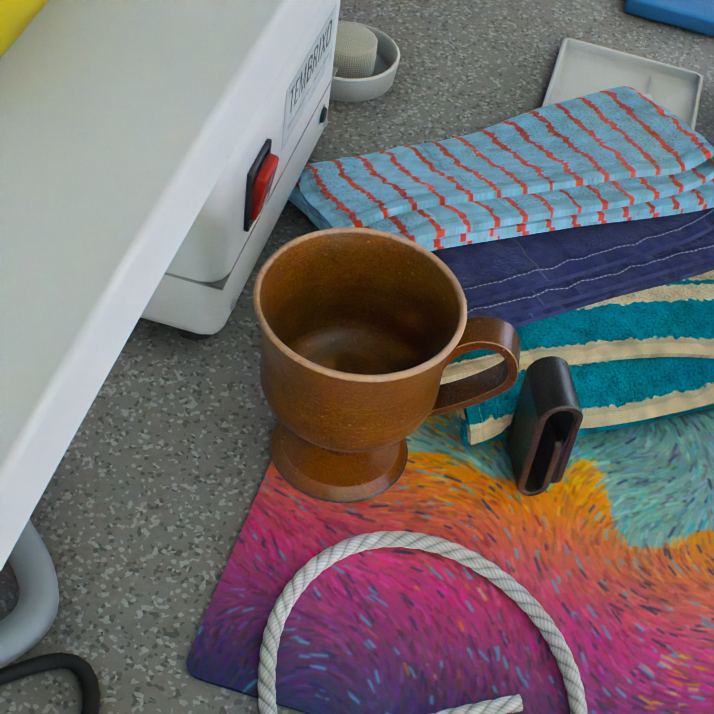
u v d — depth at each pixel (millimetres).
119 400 712
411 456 705
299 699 606
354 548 656
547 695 619
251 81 304
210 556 654
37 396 231
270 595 641
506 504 690
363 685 614
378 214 741
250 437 705
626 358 728
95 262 253
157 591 638
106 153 274
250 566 651
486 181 773
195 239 680
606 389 718
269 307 637
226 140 298
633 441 726
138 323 749
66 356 238
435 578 657
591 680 627
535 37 972
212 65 297
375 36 905
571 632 643
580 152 802
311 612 637
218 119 287
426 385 625
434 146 845
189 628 627
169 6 311
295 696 607
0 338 239
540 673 627
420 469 700
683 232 777
